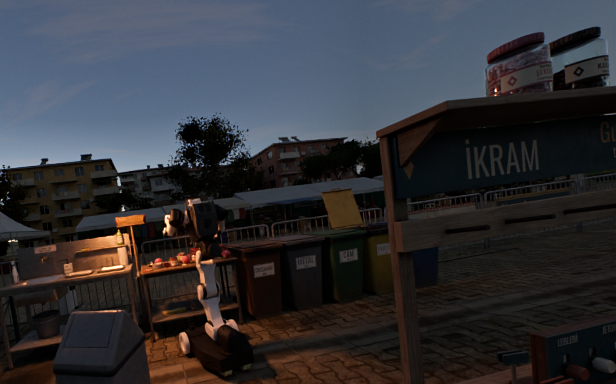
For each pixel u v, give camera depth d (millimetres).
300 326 2598
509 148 621
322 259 3149
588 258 3403
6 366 2628
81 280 2598
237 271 3124
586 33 533
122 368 1194
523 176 629
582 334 545
